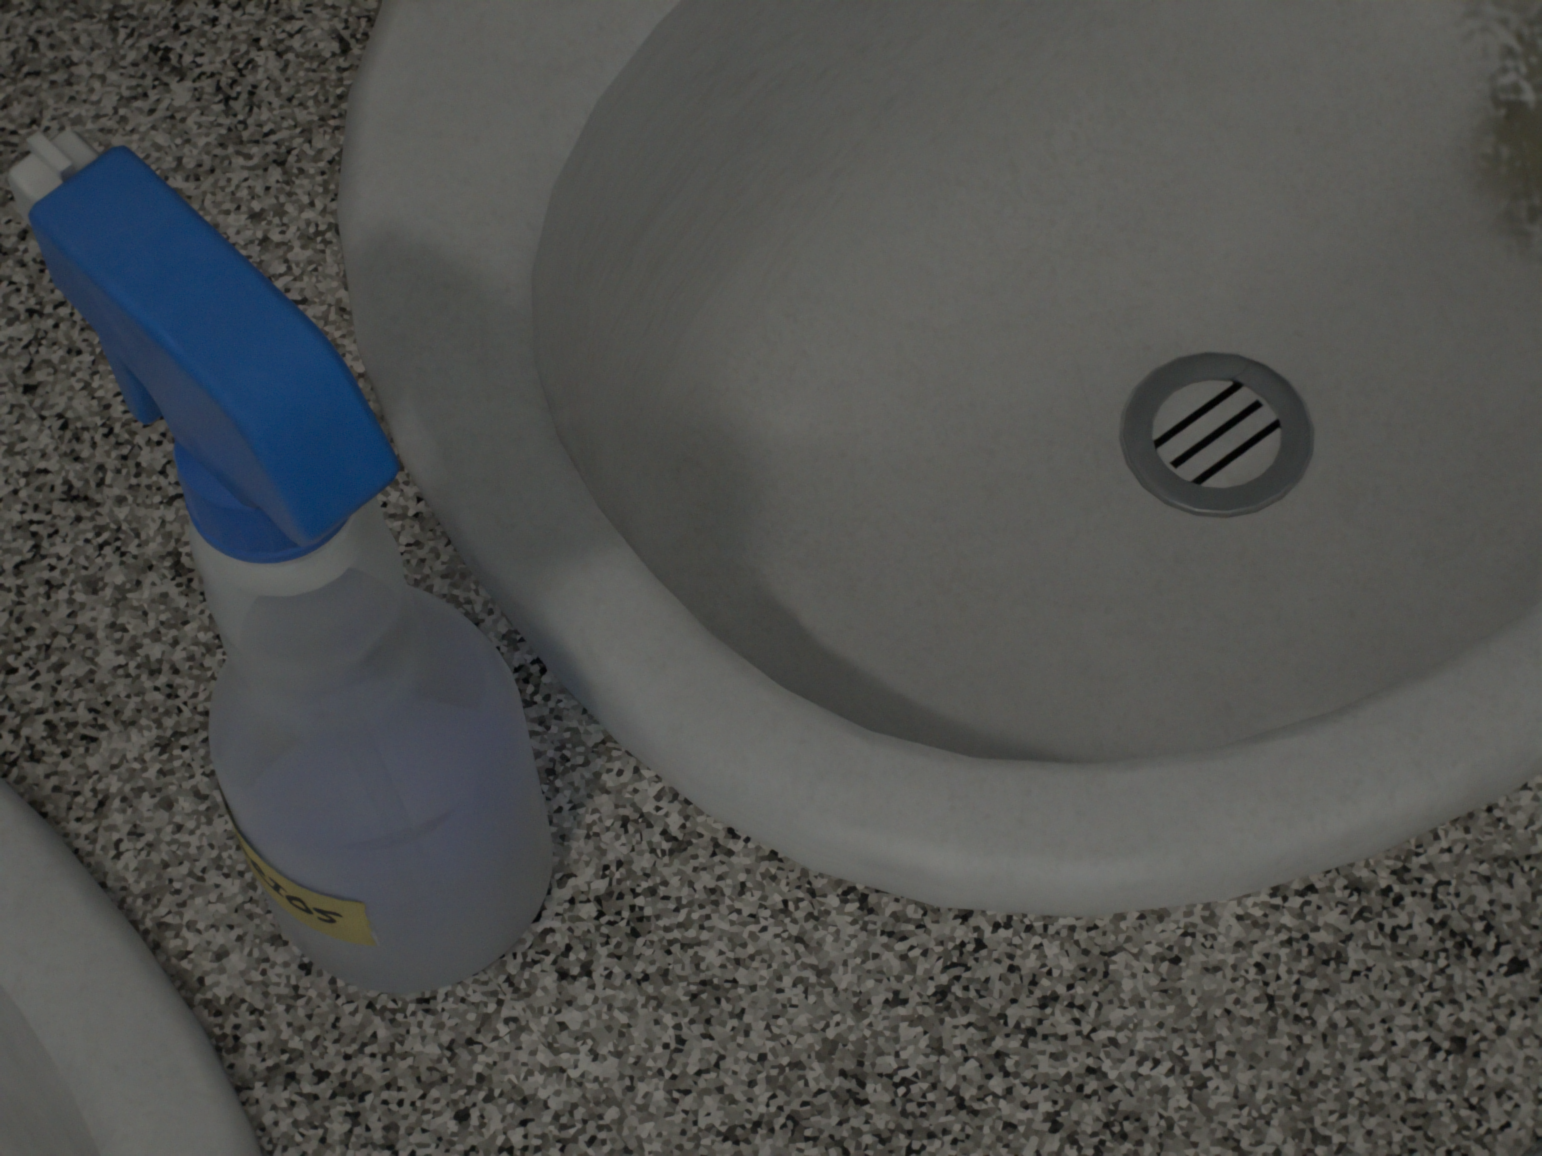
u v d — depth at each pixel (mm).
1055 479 1070
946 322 1095
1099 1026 840
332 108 986
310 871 789
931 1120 831
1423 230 1106
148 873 872
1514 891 853
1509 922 849
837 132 1081
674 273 1047
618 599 884
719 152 1042
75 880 855
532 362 926
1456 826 862
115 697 897
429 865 788
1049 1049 838
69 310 956
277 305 663
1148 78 1129
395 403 920
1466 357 1083
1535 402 1073
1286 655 1034
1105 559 1055
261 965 858
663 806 874
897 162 1103
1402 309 1094
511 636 900
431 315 929
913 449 1075
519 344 926
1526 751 856
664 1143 831
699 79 1012
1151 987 845
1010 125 1118
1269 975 845
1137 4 1123
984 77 1110
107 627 907
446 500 906
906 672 1034
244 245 964
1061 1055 837
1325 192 1115
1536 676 862
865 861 851
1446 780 852
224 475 689
